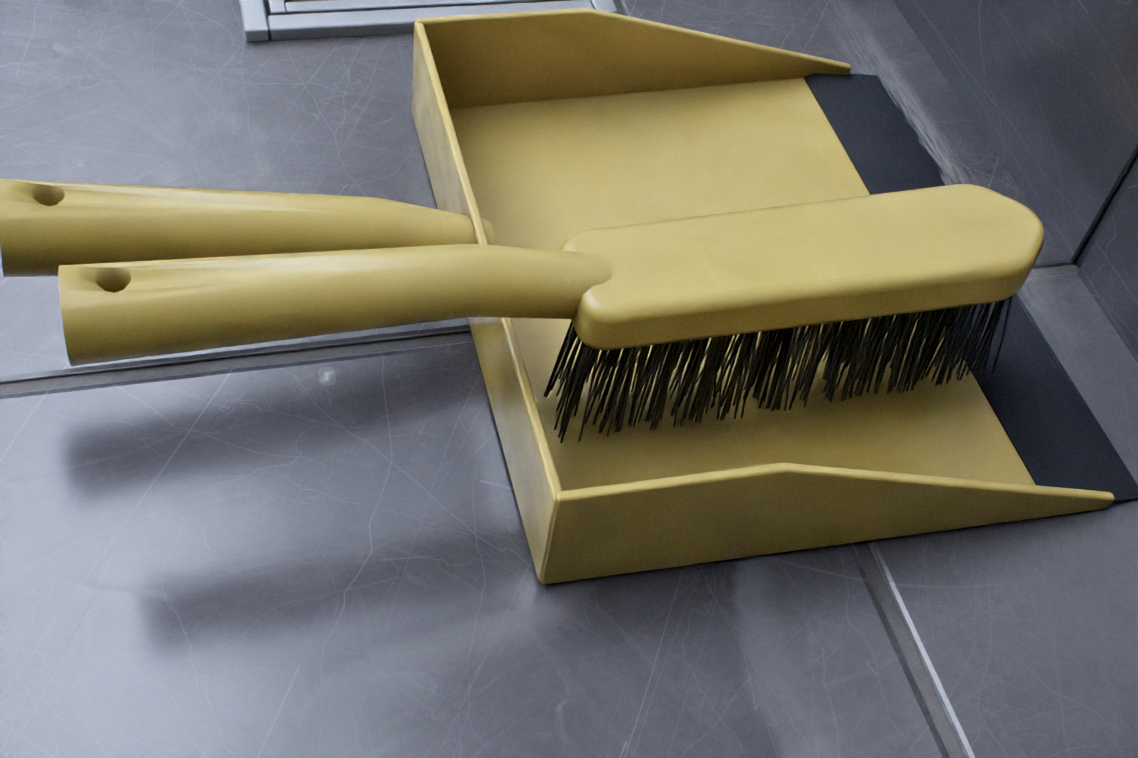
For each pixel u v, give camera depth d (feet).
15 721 0.991
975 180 1.542
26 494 1.120
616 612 1.111
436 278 1.008
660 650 1.092
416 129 1.486
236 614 1.069
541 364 1.267
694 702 1.065
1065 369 1.357
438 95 1.326
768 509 1.099
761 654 1.101
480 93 1.496
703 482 1.047
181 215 1.099
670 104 1.553
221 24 1.571
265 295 0.967
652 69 1.539
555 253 1.062
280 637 1.060
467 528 1.148
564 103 1.532
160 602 1.068
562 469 1.188
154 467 1.152
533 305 1.047
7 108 1.431
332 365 1.250
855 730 1.065
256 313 0.968
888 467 1.233
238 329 0.970
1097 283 1.424
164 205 1.096
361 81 1.531
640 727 1.045
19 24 1.527
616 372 1.182
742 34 1.681
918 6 1.711
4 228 1.047
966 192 1.190
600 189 1.441
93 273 0.943
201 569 1.092
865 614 1.138
